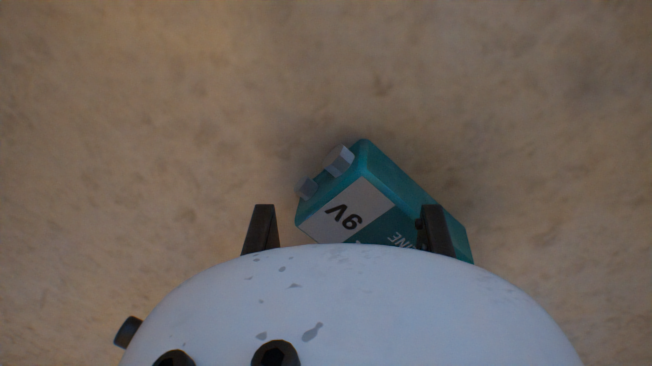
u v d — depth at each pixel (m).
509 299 0.057
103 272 0.156
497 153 0.108
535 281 0.133
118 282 0.159
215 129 0.113
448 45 0.093
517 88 0.097
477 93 0.099
